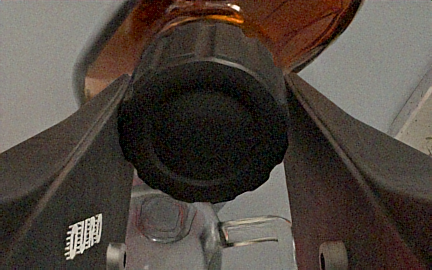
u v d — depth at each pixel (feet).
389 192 0.233
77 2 1.067
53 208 0.254
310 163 0.365
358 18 1.055
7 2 1.074
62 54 1.116
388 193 0.234
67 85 1.145
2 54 1.122
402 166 0.270
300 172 0.400
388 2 1.039
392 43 1.073
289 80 0.442
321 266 0.301
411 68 1.094
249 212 1.264
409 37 1.067
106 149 0.359
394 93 1.119
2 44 1.112
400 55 1.083
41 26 1.092
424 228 0.199
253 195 1.243
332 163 0.308
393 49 1.079
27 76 1.141
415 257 0.199
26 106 1.171
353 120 0.340
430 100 1.065
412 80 1.105
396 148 0.295
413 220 0.209
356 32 1.067
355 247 0.273
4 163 0.280
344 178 0.286
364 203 0.255
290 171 0.440
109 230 0.380
